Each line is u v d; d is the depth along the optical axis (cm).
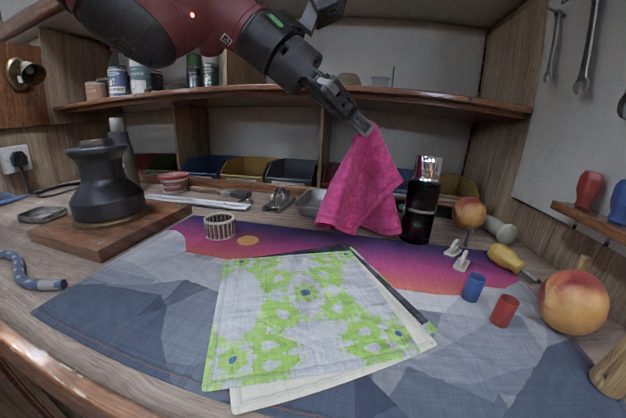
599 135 25.3
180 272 28.6
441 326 22.2
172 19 21.8
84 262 28.6
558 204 28.7
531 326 21.5
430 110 56.0
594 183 23.9
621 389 12.0
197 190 63.9
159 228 39.5
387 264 33.3
